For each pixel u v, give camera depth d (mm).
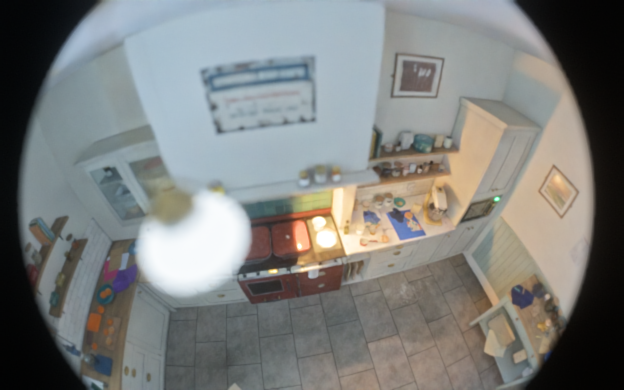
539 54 827
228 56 977
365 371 1986
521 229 1892
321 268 2177
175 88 1020
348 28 972
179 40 858
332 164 1566
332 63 1096
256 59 1017
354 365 2048
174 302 2340
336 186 1527
